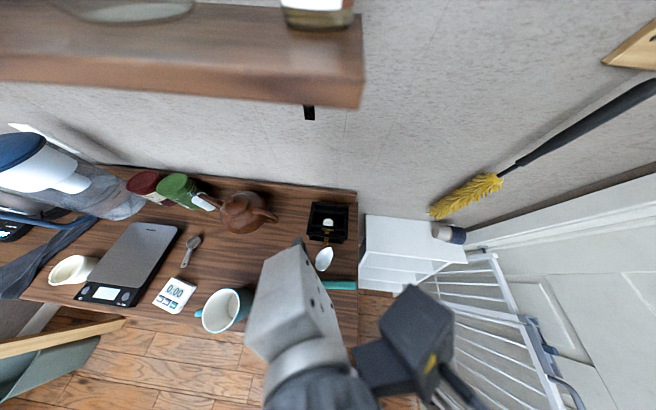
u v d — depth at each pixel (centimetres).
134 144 44.1
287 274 14.0
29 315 92.2
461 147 32.8
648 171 30.5
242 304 33.0
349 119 30.1
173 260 44.3
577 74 20.2
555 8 15.8
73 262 41.1
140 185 44.5
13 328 87.3
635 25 16.0
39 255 42.4
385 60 21.5
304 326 10.8
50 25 11.3
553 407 40.5
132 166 55.4
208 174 54.7
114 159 52.5
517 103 24.2
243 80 8.5
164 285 41.0
